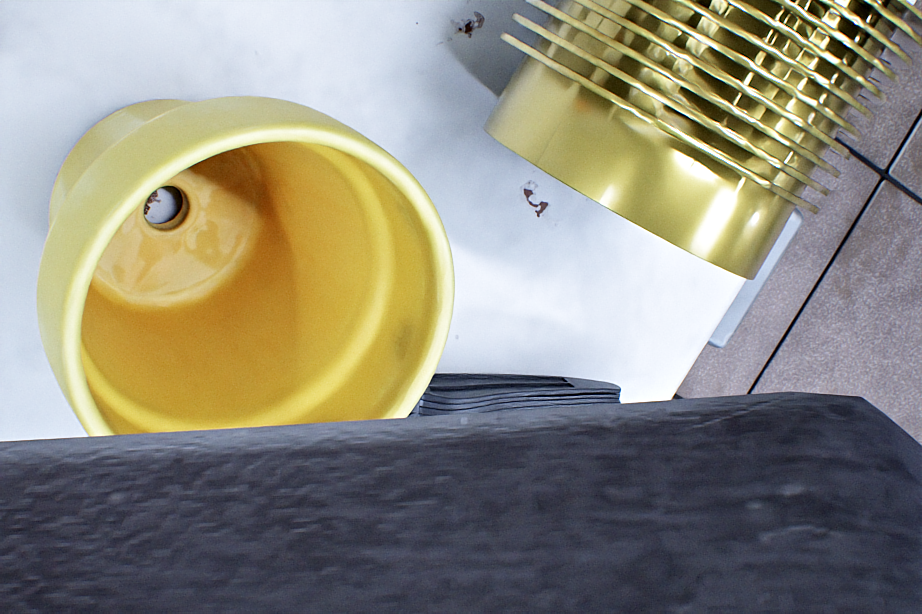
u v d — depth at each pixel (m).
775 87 0.470
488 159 0.558
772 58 0.467
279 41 0.513
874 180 1.744
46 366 0.520
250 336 0.505
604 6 0.480
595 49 0.478
